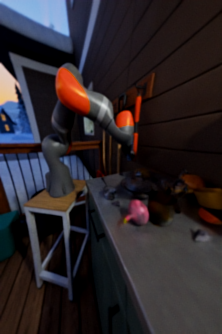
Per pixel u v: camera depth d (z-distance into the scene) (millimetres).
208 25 562
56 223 1476
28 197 1594
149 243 327
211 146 552
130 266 277
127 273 266
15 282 1104
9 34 2967
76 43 2929
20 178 2180
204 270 287
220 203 441
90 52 1992
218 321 230
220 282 274
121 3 1103
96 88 1878
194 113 596
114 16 1216
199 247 332
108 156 1669
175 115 672
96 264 750
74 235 1441
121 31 1116
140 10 896
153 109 803
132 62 985
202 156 581
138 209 358
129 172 849
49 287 1032
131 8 984
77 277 1074
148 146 872
